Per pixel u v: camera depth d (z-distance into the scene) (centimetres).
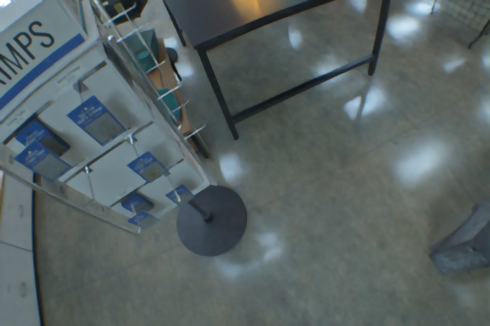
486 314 98.0
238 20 115.7
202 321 133.0
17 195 178.5
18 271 144.4
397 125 165.7
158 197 86.1
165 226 166.4
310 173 163.2
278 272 138.6
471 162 139.8
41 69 37.4
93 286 154.7
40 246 179.3
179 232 160.0
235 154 181.9
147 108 60.7
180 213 166.1
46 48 35.4
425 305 110.2
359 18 229.8
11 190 173.3
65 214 189.0
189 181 89.1
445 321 102.5
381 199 145.0
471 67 175.0
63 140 49.4
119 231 171.5
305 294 129.7
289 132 181.3
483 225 84.0
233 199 163.1
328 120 179.4
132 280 152.4
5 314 117.7
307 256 139.5
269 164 172.5
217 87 139.8
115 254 163.5
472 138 147.0
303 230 147.1
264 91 204.9
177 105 147.7
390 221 137.6
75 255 169.0
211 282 143.2
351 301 122.4
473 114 155.0
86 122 42.5
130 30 312.3
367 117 173.8
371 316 115.8
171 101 148.5
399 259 126.4
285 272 137.8
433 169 145.1
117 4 173.2
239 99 206.2
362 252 133.5
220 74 225.8
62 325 143.2
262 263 142.9
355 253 134.2
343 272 130.8
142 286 149.3
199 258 151.6
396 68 189.9
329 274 132.1
